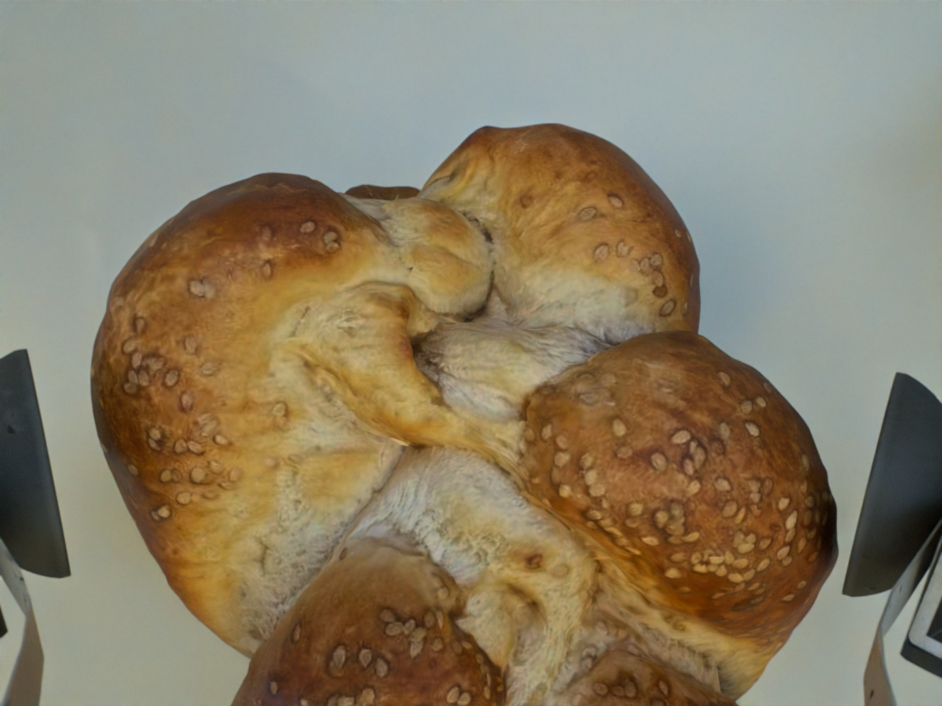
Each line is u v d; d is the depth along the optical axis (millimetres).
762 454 122
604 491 121
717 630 143
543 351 133
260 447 136
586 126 177
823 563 136
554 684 136
